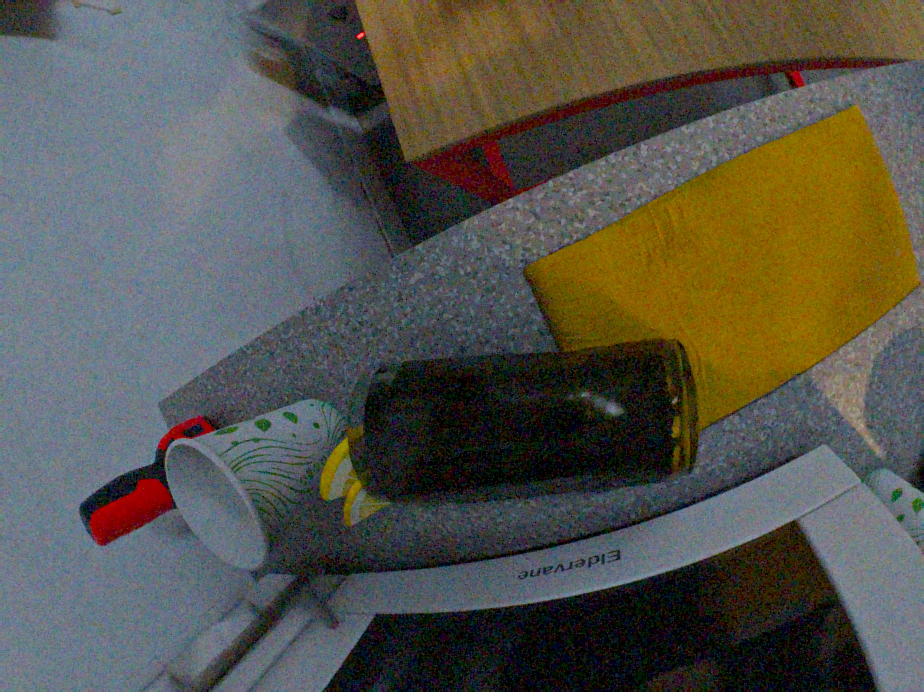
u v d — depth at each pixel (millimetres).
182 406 322
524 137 1031
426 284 229
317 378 263
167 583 270
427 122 402
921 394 140
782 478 163
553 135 1008
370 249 953
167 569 278
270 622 168
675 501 209
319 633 202
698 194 176
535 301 214
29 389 210
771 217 165
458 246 220
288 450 201
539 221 205
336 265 795
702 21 291
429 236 1160
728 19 279
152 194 418
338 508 282
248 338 520
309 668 167
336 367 257
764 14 260
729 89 826
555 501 231
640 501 216
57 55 243
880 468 158
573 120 983
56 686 89
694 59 307
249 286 555
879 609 56
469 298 224
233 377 289
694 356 192
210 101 565
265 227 630
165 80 461
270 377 276
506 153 1054
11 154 201
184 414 323
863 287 151
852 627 60
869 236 144
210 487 205
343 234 862
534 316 215
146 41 417
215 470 211
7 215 203
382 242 1025
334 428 248
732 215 172
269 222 643
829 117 138
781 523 136
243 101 658
